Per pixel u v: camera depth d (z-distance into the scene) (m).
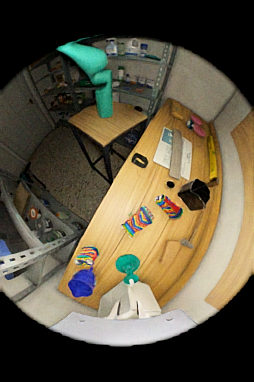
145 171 0.422
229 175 0.310
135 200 0.395
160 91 0.575
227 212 0.265
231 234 0.182
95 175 1.360
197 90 0.333
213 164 0.414
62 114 1.308
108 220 0.375
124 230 0.368
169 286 0.293
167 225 0.374
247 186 0.148
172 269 0.323
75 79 0.590
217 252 0.211
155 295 0.280
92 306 0.246
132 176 0.416
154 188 0.407
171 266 0.328
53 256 0.576
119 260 0.330
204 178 0.429
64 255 0.583
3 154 0.663
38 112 0.947
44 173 1.354
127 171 0.420
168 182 0.391
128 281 0.216
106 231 0.366
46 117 1.178
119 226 0.371
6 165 0.826
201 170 0.440
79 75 0.573
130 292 0.197
